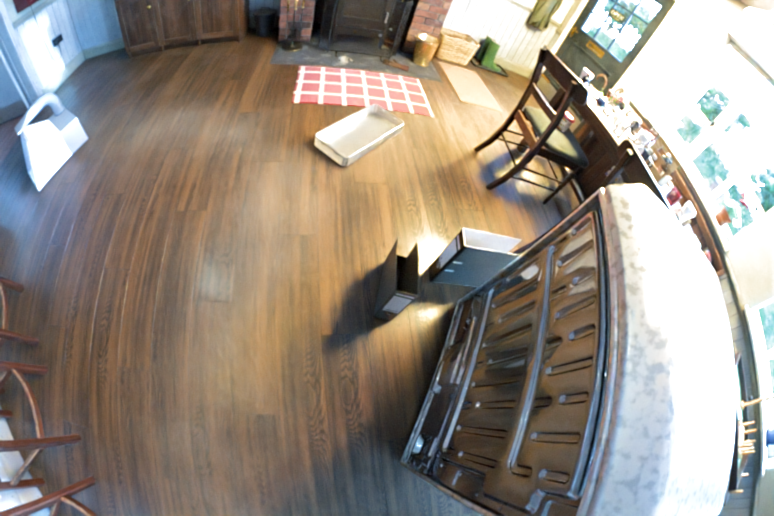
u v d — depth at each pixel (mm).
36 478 350
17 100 1001
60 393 646
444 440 741
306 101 1740
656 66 1302
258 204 1323
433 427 871
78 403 670
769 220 589
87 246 988
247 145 1476
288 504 770
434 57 2542
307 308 1158
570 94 1020
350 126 1691
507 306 824
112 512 491
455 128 1947
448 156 1771
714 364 279
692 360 262
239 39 2023
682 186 1314
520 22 2336
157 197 1211
